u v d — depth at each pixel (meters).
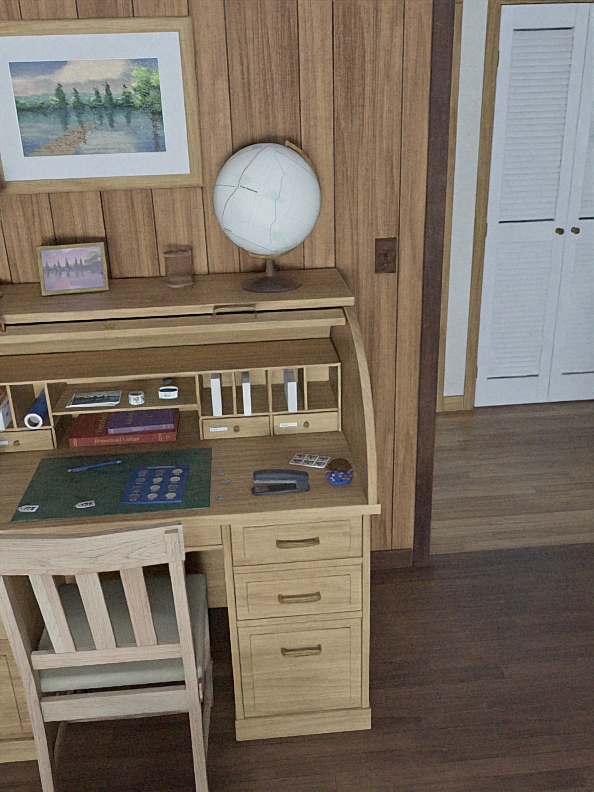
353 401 1.959
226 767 2.040
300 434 2.207
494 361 4.126
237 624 1.972
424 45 2.168
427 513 2.765
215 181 2.263
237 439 2.189
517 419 4.070
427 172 2.293
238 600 1.942
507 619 2.564
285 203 1.965
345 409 2.125
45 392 2.094
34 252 2.298
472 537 3.031
